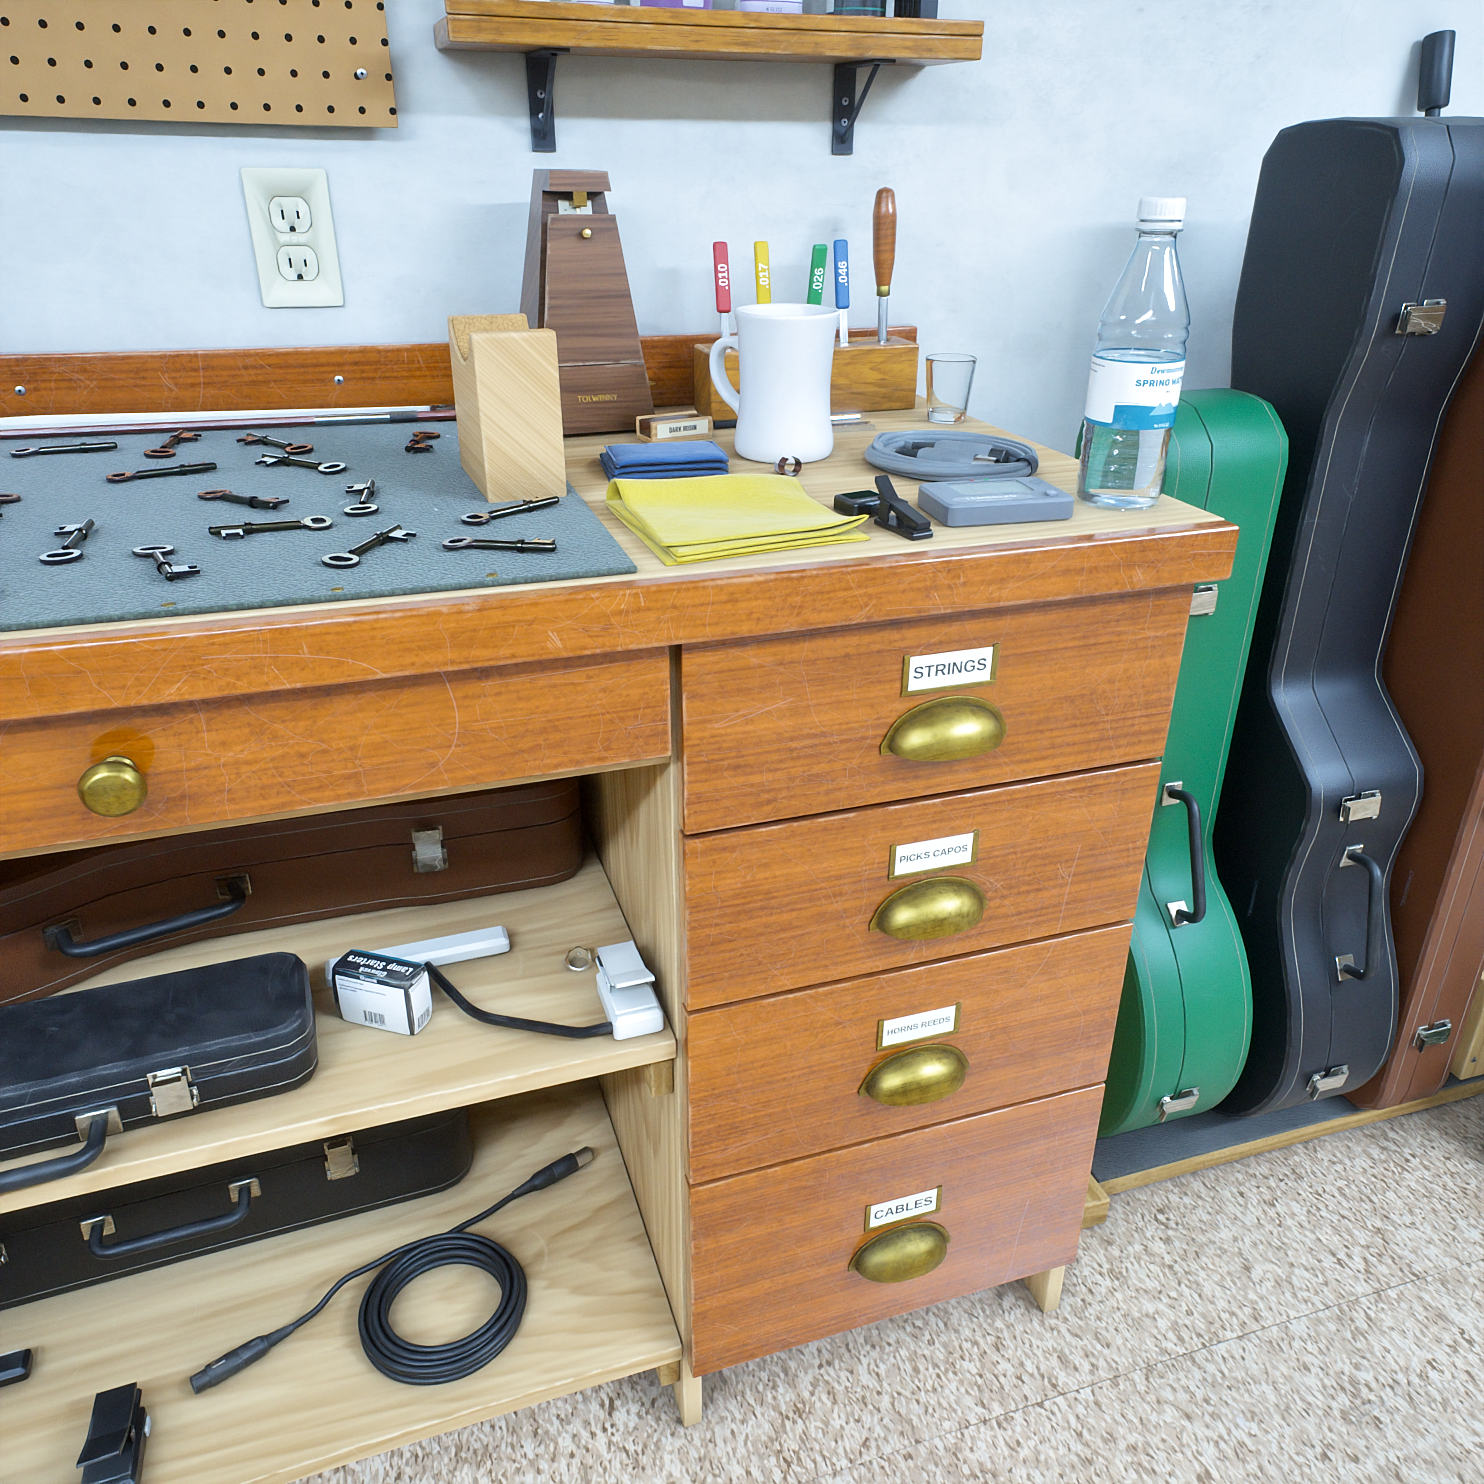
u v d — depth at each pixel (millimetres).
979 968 1006
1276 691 1273
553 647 739
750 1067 968
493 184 1129
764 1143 1009
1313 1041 1326
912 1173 1086
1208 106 1326
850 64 1150
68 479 932
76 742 692
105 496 891
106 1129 839
